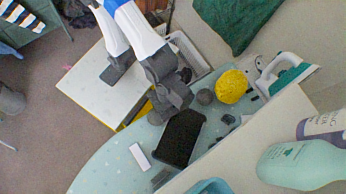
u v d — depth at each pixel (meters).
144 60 0.405
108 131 1.474
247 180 0.334
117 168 0.625
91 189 0.593
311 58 0.794
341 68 0.693
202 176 0.324
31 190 1.257
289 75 0.672
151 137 0.672
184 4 1.372
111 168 0.622
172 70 0.440
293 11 0.746
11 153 1.299
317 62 0.778
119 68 0.721
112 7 0.357
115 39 0.546
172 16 1.549
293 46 0.842
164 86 0.446
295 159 0.255
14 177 1.257
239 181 0.332
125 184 0.615
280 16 0.812
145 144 0.662
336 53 0.681
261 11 0.805
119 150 0.642
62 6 1.455
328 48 0.701
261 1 0.777
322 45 0.717
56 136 1.397
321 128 0.310
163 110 0.554
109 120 0.695
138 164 0.640
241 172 0.337
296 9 0.729
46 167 1.323
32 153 1.330
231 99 0.680
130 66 0.766
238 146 0.349
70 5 1.433
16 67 1.483
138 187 0.619
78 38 1.649
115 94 0.725
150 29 0.393
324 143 0.243
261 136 0.363
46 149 1.358
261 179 0.327
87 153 1.403
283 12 0.788
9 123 1.355
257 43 1.019
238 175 0.334
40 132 1.383
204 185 0.261
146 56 0.394
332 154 0.215
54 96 1.476
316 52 0.758
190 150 0.649
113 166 0.625
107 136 1.462
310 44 0.763
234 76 0.679
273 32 0.893
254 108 0.772
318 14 0.661
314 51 0.764
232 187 0.327
